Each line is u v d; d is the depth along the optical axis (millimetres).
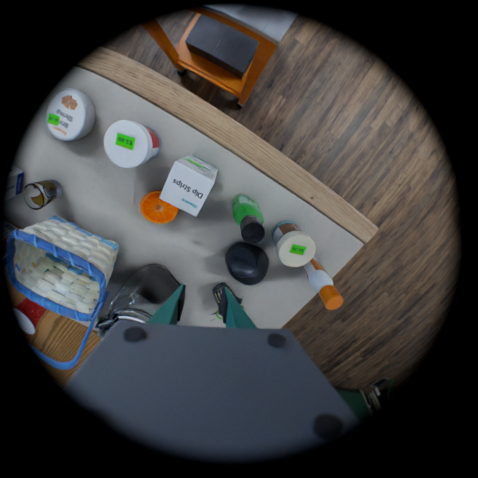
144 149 255
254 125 1102
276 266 433
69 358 775
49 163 322
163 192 236
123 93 284
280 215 382
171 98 291
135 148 254
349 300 1715
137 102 291
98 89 278
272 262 428
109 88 279
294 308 490
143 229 386
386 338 2020
